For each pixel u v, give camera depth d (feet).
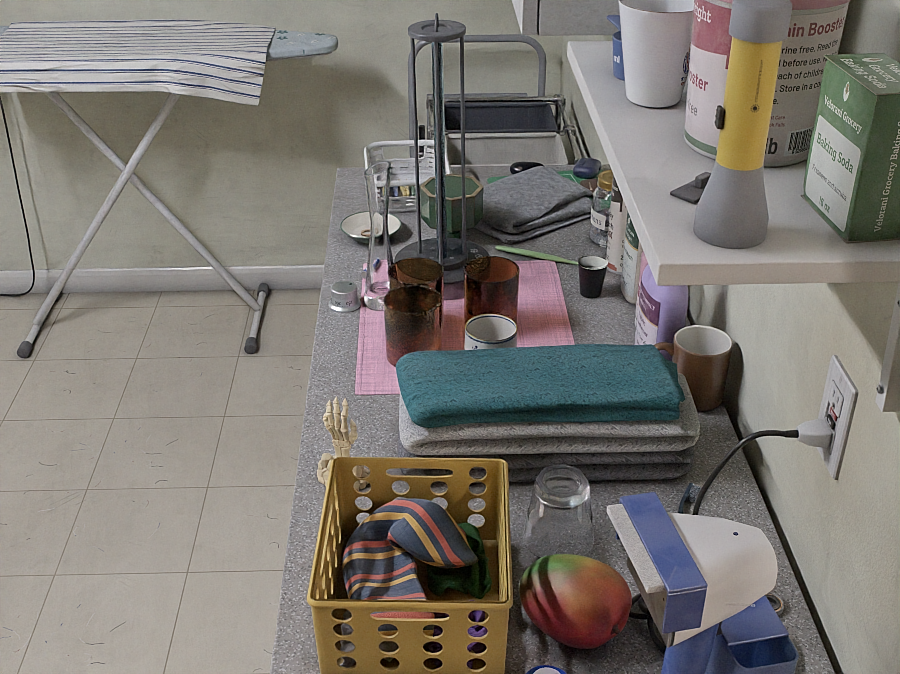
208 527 8.789
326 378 5.258
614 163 3.276
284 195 11.509
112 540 8.659
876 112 2.610
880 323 3.447
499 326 5.228
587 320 5.710
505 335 5.233
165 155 11.231
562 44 10.755
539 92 10.643
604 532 4.343
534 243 6.446
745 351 4.891
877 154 2.665
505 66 10.861
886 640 3.438
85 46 9.728
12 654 7.671
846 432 3.714
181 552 8.545
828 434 3.804
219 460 9.514
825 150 2.858
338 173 7.304
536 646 3.847
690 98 3.262
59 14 10.444
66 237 11.679
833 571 3.878
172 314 11.596
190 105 10.962
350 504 4.217
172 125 11.065
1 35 10.025
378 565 4.003
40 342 11.129
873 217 2.757
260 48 9.616
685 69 3.546
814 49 3.016
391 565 3.998
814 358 4.033
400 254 6.077
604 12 4.238
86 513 8.929
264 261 11.909
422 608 3.487
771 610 3.330
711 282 2.727
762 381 4.654
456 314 5.731
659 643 3.811
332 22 10.575
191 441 9.742
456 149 9.364
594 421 4.447
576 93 9.883
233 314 11.596
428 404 4.375
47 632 7.845
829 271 2.721
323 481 4.588
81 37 9.956
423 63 10.818
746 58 2.550
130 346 11.066
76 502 9.044
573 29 4.269
